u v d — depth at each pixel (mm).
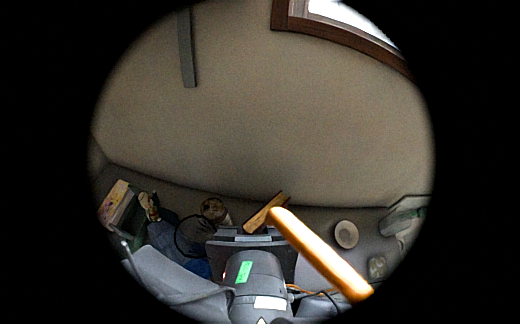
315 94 182
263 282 77
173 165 360
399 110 157
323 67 150
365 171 277
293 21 105
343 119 200
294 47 138
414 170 243
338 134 223
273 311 51
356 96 167
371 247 286
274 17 107
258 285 74
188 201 391
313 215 387
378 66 123
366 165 263
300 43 133
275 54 149
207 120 239
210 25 121
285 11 99
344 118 199
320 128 221
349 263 262
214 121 239
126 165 439
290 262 123
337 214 387
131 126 267
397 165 245
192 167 350
